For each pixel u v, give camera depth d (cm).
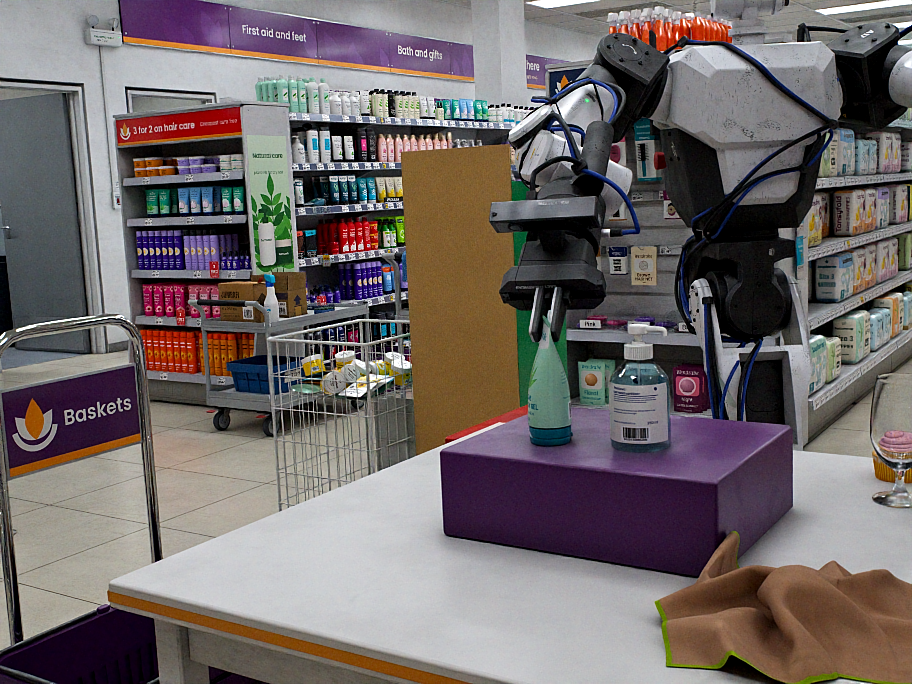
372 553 114.8
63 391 168.2
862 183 552.7
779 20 1496.8
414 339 311.3
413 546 116.4
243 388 540.6
